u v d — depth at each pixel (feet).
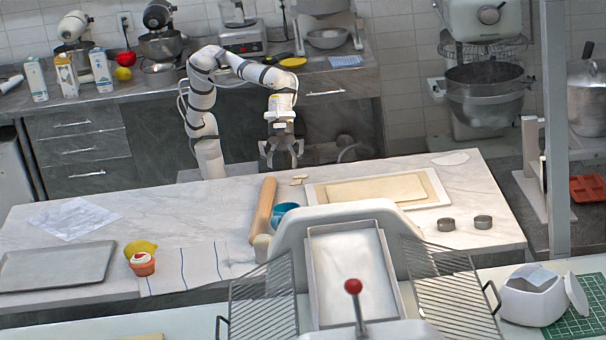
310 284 7.650
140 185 14.850
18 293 8.950
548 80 8.234
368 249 7.905
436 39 16.820
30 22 15.177
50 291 8.963
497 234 9.599
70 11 15.231
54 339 8.053
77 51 14.266
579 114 9.795
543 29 8.031
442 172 10.951
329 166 11.244
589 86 9.546
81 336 8.085
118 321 8.282
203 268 9.238
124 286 8.996
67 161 14.374
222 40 14.843
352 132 17.433
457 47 16.179
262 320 7.611
